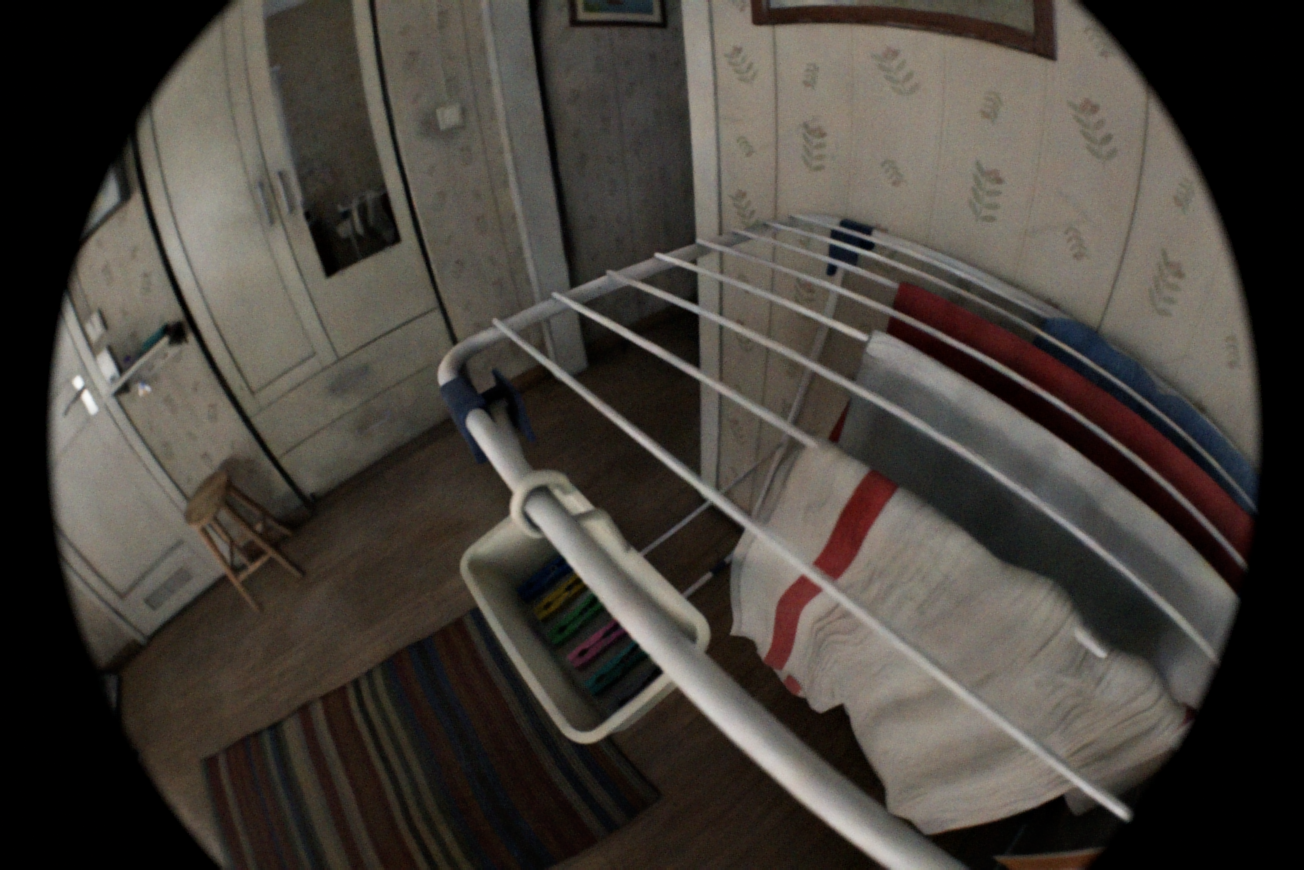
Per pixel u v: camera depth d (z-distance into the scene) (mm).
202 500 870
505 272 1518
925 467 265
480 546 316
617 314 1949
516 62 994
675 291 2109
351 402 1353
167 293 652
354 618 1068
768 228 494
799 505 226
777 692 892
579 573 181
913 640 182
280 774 640
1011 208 348
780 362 827
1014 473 208
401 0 674
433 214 1216
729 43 496
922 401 250
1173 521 162
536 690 237
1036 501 165
